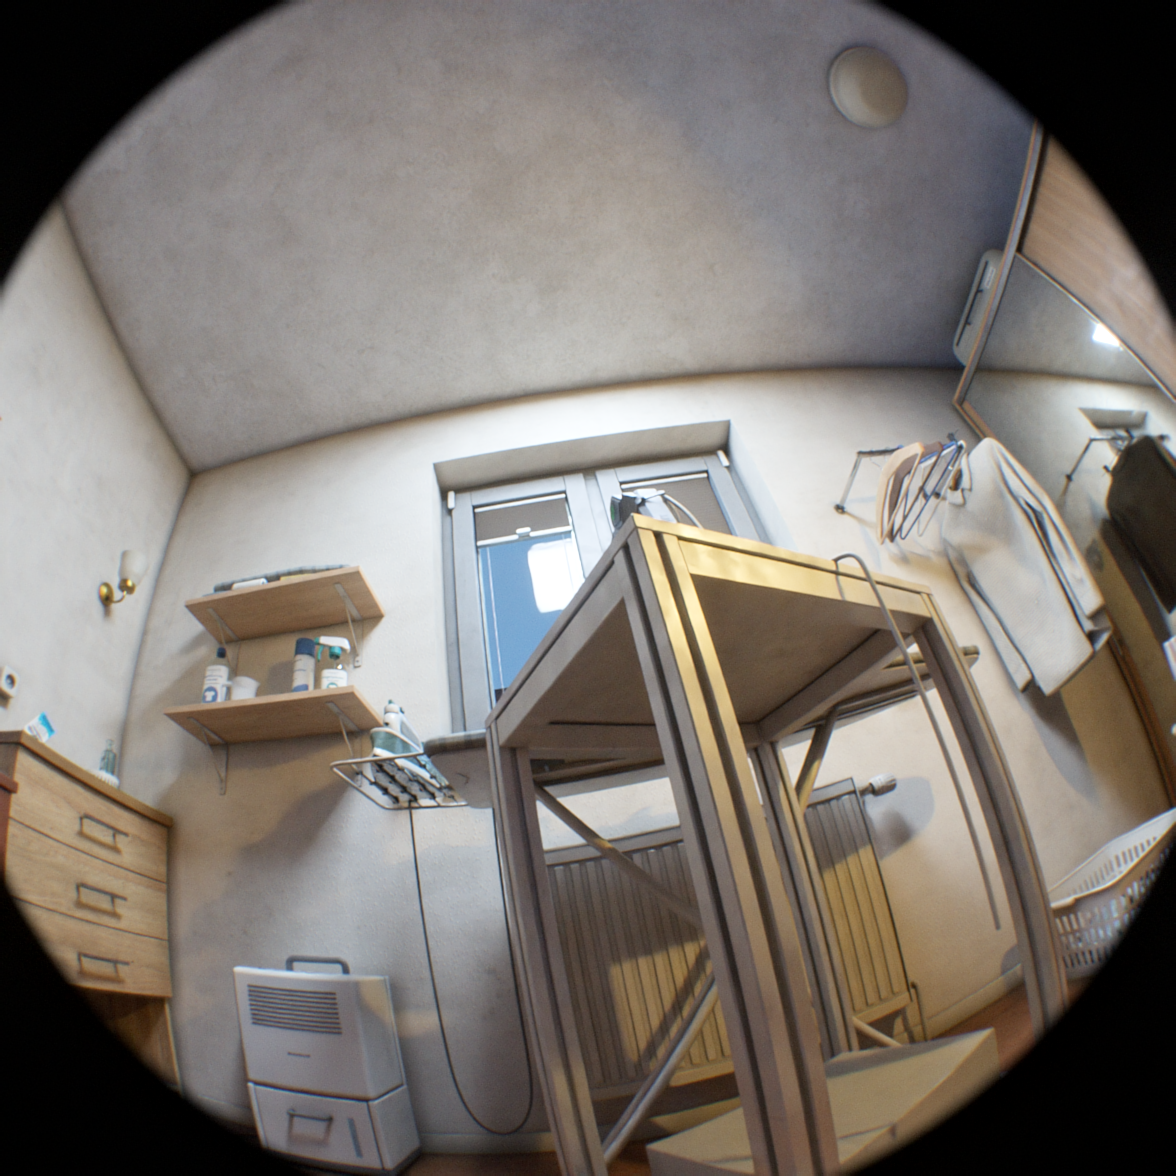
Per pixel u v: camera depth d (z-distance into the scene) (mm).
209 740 1367
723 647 654
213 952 1035
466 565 1891
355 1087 715
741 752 363
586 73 1208
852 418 2065
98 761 1238
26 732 753
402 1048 939
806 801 914
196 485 2060
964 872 1082
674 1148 363
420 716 1444
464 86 1189
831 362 2254
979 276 1733
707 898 316
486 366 2052
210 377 1776
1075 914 705
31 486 1076
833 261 1840
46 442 1141
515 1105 859
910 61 1096
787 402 2124
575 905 1084
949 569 1624
